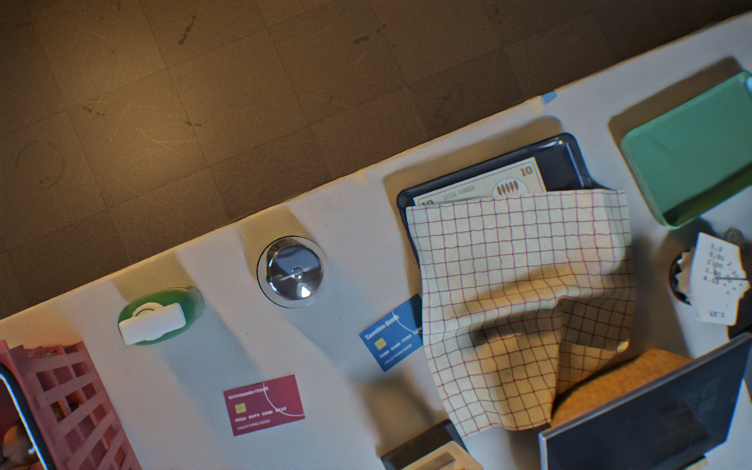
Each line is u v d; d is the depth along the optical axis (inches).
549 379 20.32
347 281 21.21
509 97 51.29
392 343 21.12
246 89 50.89
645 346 21.31
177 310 14.62
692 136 21.55
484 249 21.13
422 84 51.19
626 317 21.28
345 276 21.22
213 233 21.24
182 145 50.59
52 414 14.45
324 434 20.97
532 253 21.14
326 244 21.25
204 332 21.04
